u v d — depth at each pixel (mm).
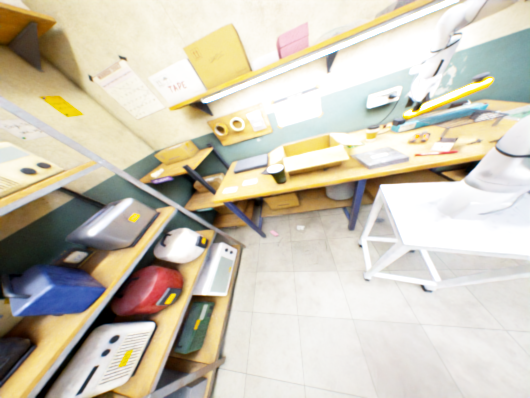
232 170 1229
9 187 424
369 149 849
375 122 1036
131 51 775
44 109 762
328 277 1072
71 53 790
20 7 587
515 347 646
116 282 533
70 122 841
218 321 973
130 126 1125
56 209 716
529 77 806
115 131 1046
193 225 1494
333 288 1011
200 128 1118
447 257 955
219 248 1158
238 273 1307
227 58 637
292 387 743
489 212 357
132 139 1143
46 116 762
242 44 693
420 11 504
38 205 672
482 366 635
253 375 813
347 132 1104
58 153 768
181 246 836
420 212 458
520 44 707
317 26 682
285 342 876
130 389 554
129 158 1087
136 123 1103
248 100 948
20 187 445
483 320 725
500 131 645
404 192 532
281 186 827
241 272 1306
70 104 860
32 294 393
